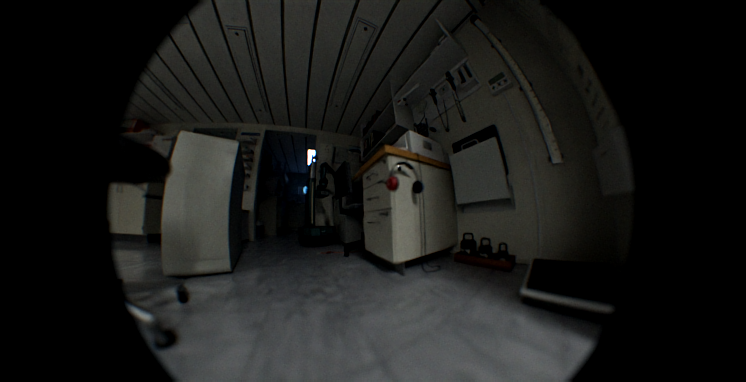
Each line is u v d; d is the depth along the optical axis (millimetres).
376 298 492
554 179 410
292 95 1476
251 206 1752
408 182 784
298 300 448
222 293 370
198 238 445
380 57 1090
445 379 145
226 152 579
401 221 727
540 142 452
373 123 1911
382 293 530
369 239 960
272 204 2645
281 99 1497
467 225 909
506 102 577
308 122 2117
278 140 2497
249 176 1750
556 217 402
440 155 1010
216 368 110
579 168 299
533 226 507
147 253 441
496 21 428
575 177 319
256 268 714
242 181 1042
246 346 191
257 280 558
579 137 279
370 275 735
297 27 679
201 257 442
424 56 1041
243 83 1064
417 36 834
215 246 507
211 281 428
